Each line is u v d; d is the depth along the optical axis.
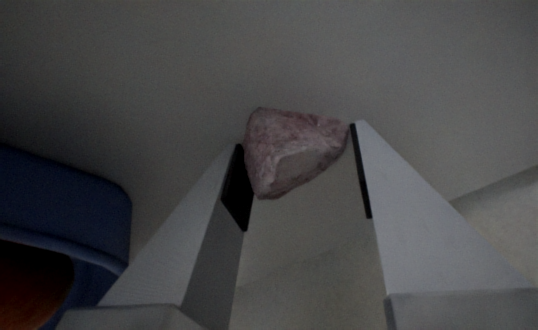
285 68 0.105
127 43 0.100
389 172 0.090
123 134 0.132
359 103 0.115
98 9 0.092
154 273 0.085
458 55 0.099
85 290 0.214
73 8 0.092
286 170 0.100
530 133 0.123
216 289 0.092
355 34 0.095
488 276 0.061
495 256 0.063
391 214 0.078
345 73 0.105
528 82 0.106
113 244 0.132
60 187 0.133
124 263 0.126
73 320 0.075
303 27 0.094
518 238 0.158
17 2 0.092
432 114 0.118
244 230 0.116
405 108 0.116
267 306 0.285
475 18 0.090
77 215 0.127
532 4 0.087
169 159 0.144
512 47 0.096
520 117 0.117
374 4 0.088
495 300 0.054
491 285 0.059
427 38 0.095
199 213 0.099
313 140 0.108
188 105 0.119
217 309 0.090
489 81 0.106
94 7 0.092
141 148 0.139
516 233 0.160
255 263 0.234
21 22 0.096
